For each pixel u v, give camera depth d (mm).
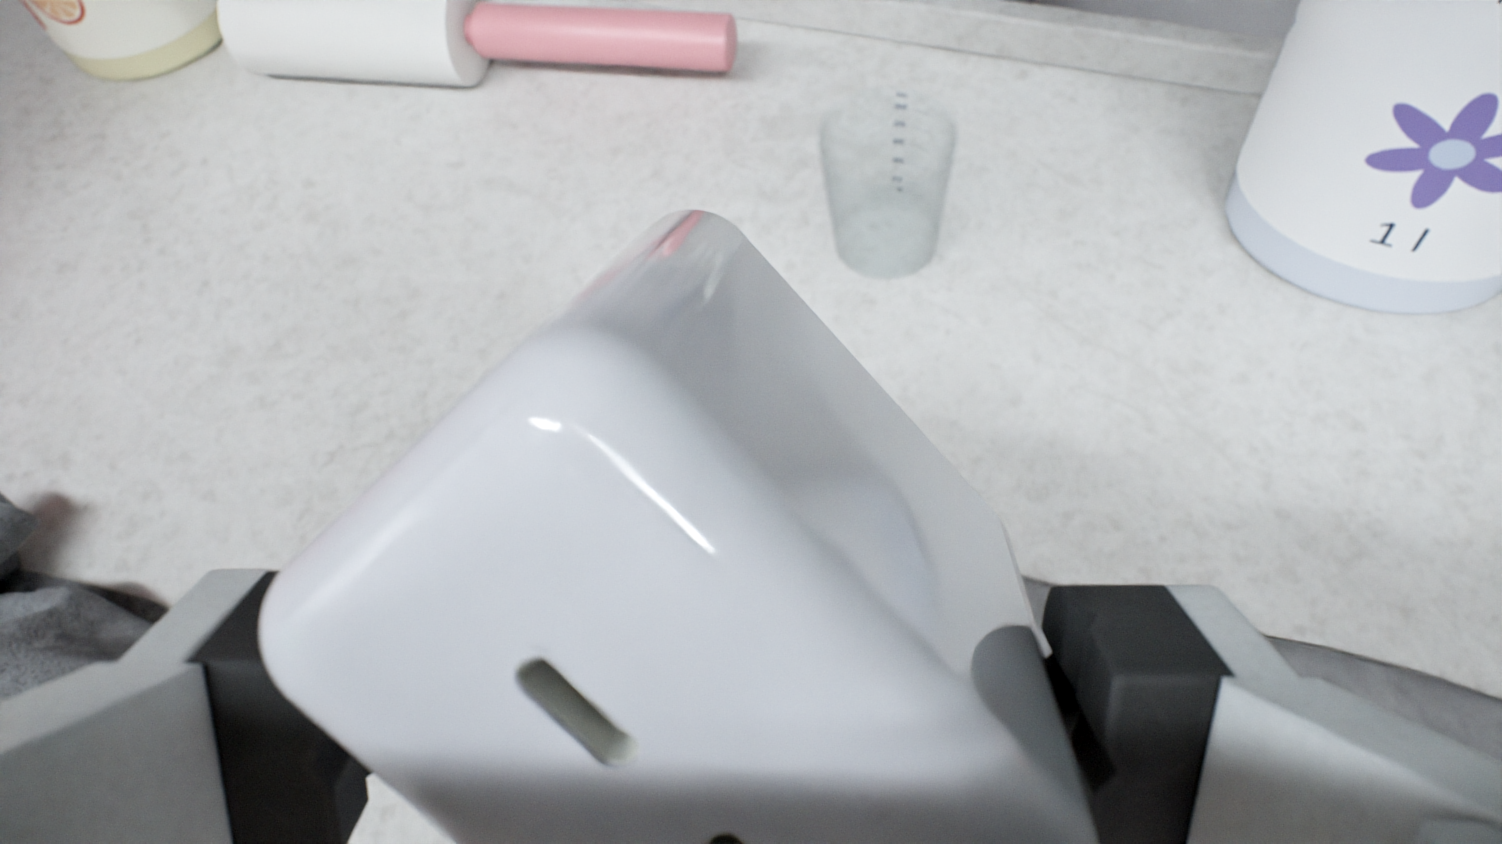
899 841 67
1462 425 325
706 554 62
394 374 369
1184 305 357
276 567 333
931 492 99
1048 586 303
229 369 376
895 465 95
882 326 363
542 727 67
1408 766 68
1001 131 407
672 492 62
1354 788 71
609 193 407
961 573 88
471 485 62
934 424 340
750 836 68
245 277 399
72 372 382
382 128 437
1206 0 450
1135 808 84
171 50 459
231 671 77
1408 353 340
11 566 335
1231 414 333
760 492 65
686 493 62
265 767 80
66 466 360
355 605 65
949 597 81
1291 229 339
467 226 404
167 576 334
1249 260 365
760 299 96
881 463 91
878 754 65
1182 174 388
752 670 64
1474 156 287
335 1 418
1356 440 325
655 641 64
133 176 435
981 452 334
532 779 68
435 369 369
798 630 64
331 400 365
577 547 62
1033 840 68
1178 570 308
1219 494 319
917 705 66
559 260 391
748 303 91
